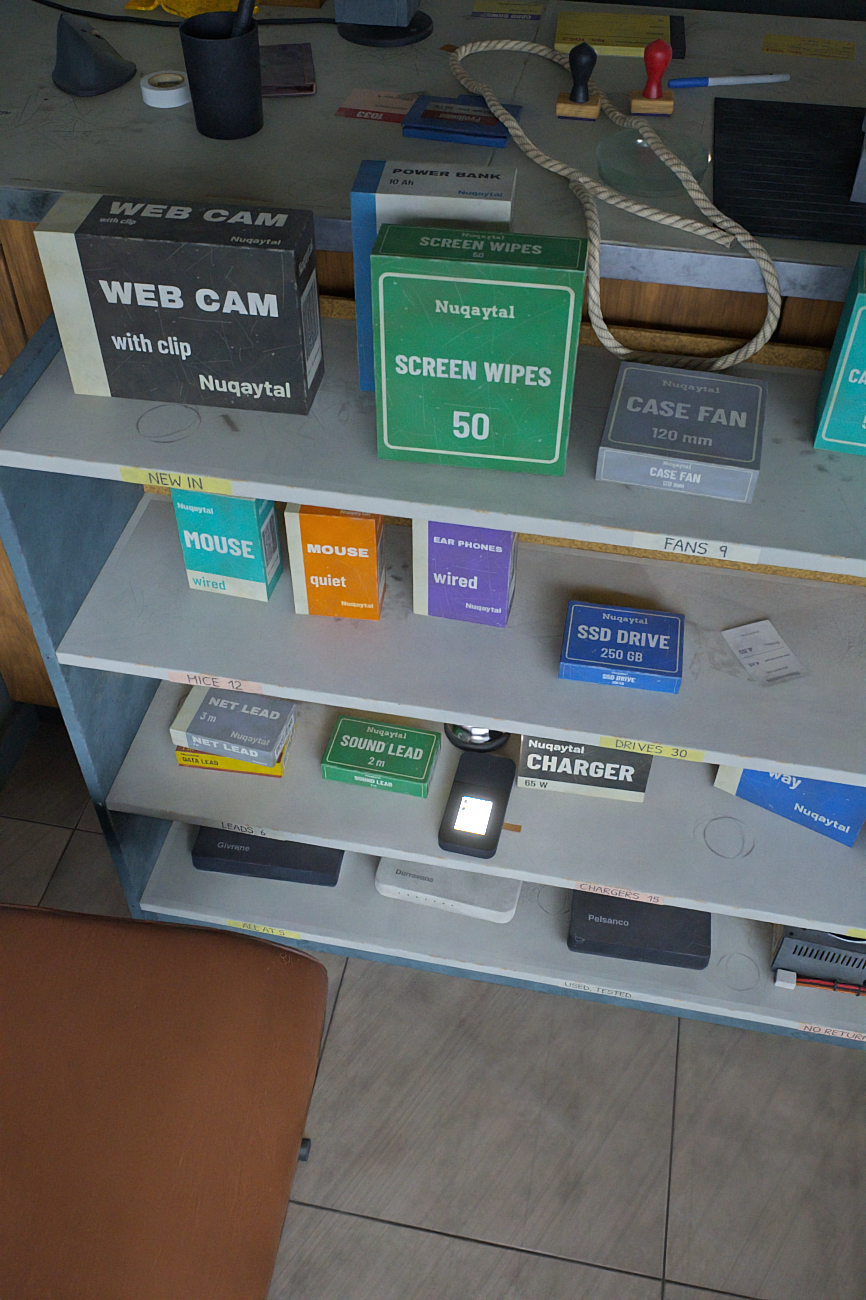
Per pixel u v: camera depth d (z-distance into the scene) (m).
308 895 1.593
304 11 1.478
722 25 1.440
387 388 0.967
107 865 1.745
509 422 0.973
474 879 1.570
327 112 1.272
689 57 1.372
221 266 0.971
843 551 0.942
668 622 1.218
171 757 1.462
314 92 1.299
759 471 0.957
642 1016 1.580
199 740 1.415
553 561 1.318
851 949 1.439
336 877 1.582
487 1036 1.562
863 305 0.929
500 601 1.221
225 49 1.158
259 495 1.014
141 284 0.996
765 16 1.461
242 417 1.067
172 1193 0.955
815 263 1.054
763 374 1.109
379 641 1.236
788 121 1.242
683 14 1.466
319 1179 1.438
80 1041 1.049
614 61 1.365
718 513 0.974
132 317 1.021
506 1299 1.347
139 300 1.008
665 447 0.977
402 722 1.499
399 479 1.006
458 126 1.211
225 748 1.411
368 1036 1.563
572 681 1.197
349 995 1.603
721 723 1.159
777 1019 1.472
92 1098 1.010
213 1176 0.976
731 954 1.530
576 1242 1.388
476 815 1.380
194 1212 0.953
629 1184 1.433
